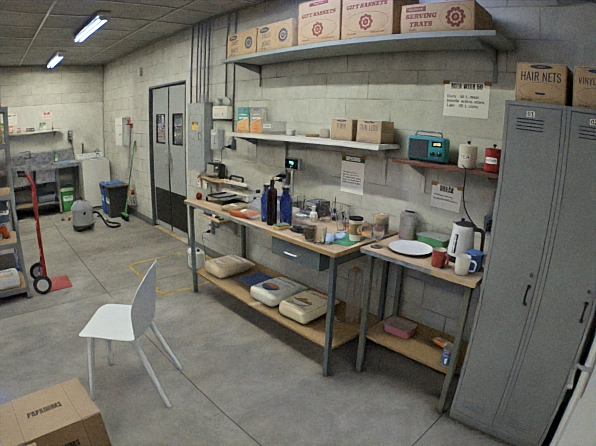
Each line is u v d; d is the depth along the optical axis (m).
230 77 3.796
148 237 5.228
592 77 1.372
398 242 2.403
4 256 3.710
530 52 1.836
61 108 6.350
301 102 3.158
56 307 3.103
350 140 2.601
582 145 1.394
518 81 1.633
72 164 6.250
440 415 2.111
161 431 1.901
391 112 2.578
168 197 5.337
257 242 3.906
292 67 3.161
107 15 3.212
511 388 1.783
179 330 2.977
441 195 2.421
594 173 1.375
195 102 4.351
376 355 2.764
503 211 1.717
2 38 3.619
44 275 3.296
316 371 2.565
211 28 3.916
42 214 6.193
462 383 2.000
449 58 2.200
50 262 4.101
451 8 1.804
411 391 2.352
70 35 3.983
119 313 2.266
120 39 4.628
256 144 3.664
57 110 6.302
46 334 2.661
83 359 2.439
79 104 6.591
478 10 1.754
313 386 2.405
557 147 1.478
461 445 1.850
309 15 2.489
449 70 2.219
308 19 2.502
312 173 3.206
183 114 4.693
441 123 2.333
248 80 3.599
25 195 6.196
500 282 1.777
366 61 2.639
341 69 2.808
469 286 1.873
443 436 1.934
